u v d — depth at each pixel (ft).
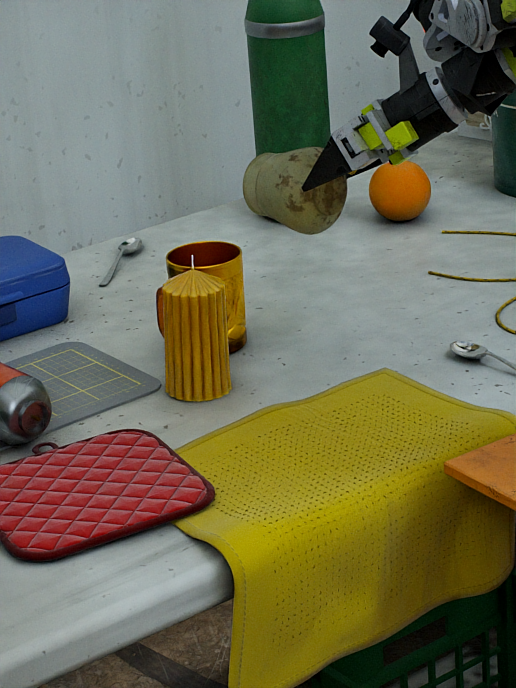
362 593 5.147
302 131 7.170
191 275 5.702
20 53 7.276
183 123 7.871
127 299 6.682
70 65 7.446
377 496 5.092
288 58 7.049
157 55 7.691
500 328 6.162
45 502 5.141
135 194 7.808
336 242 7.082
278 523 4.941
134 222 7.843
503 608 7.637
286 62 7.054
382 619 5.223
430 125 5.572
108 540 4.944
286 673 5.054
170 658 8.840
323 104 7.194
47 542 4.926
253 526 4.918
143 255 7.112
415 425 5.499
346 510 5.032
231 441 5.489
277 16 6.992
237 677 4.943
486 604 7.610
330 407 5.663
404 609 5.292
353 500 5.060
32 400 5.473
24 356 6.227
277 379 5.909
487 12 5.215
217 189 8.077
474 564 5.419
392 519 5.117
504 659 7.739
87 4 7.410
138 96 7.689
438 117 5.546
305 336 6.227
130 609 4.679
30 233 7.534
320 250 7.012
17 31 7.234
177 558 4.867
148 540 4.972
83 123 7.547
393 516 5.118
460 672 7.607
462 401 5.627
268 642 4.970
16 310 6.365
